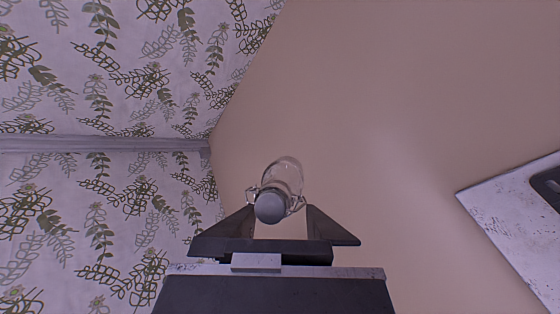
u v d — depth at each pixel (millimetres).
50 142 578
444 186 298
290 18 527
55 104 527
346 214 413
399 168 342
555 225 219
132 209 631
